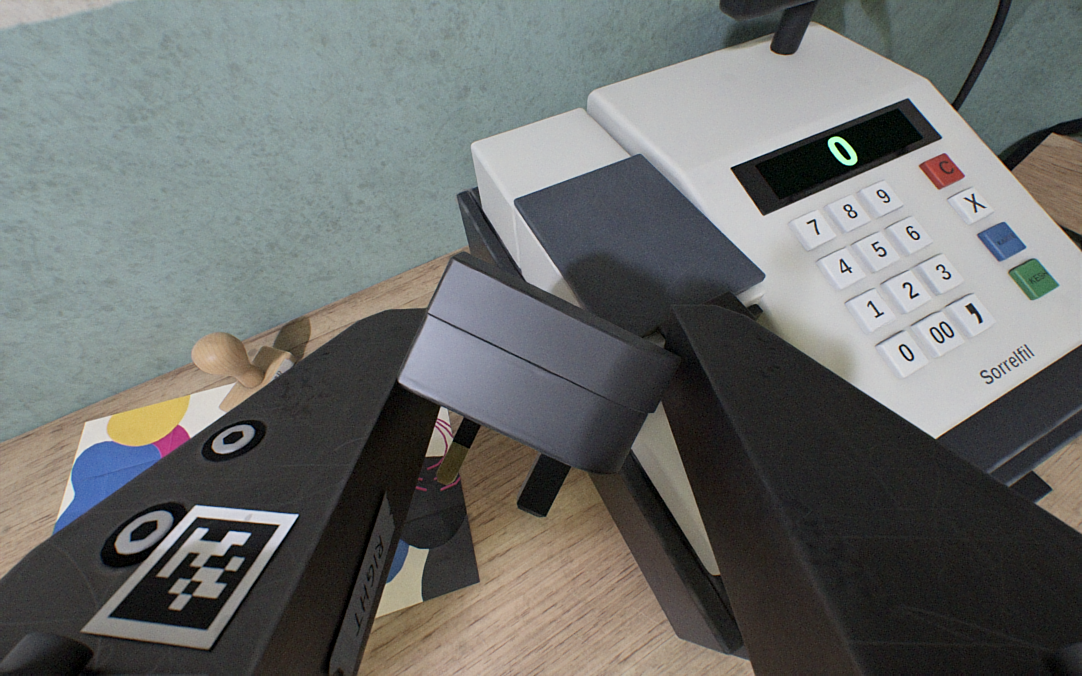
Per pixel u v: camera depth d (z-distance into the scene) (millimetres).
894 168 267
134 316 335
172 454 62
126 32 221
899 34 577
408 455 81
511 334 74
